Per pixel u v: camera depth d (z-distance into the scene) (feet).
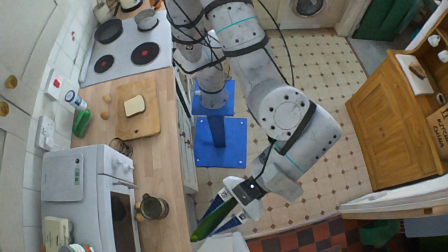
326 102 6.501
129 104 3.137
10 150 1.012
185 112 5.345
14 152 1.052
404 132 3.848
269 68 1.470
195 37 1.983
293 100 1.145
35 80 1.371
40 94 2.336
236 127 6.207
